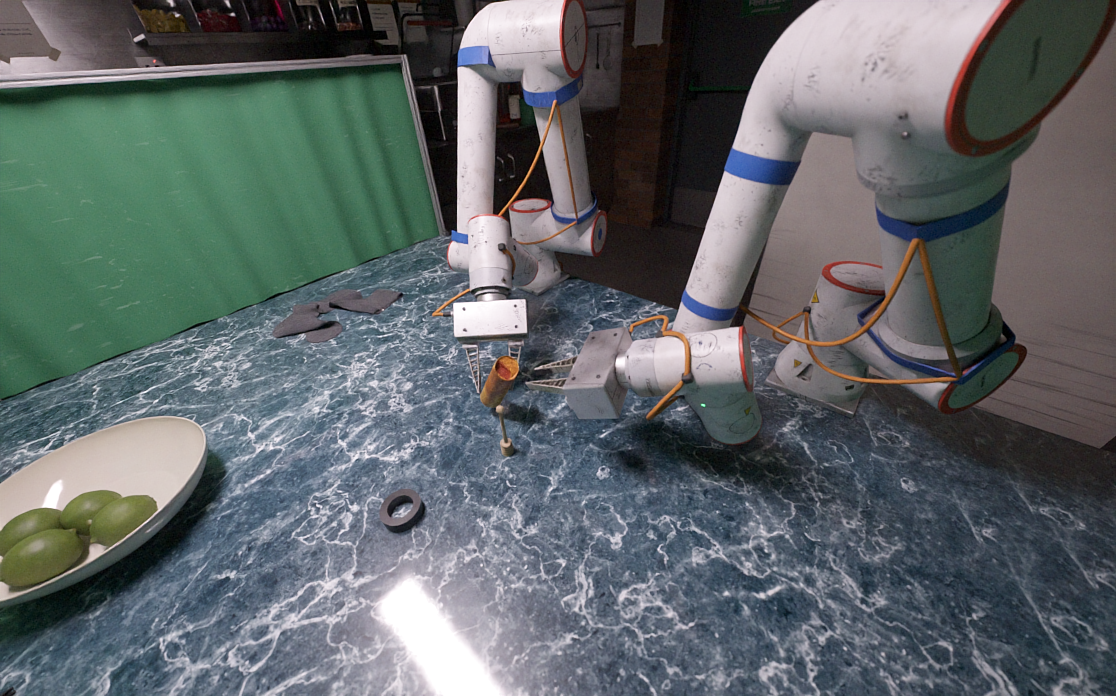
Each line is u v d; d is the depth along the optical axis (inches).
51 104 30.82
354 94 45.79
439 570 20.39
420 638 18.01
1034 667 15.90
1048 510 20.96
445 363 34.55
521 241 41.62
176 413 31.43
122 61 61.41
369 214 52.07
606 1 102.79
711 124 113.71
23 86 28.91
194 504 24.50
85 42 58.27
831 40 12.70
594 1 104.75
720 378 17.76
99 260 35.47
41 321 34.33
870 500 22.02
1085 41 10.13
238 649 18.10
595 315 39.39
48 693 17.21
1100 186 30.91
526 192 105.05
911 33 10.65
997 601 17.80
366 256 54.21
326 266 50.82
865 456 24.33
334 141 46.23
